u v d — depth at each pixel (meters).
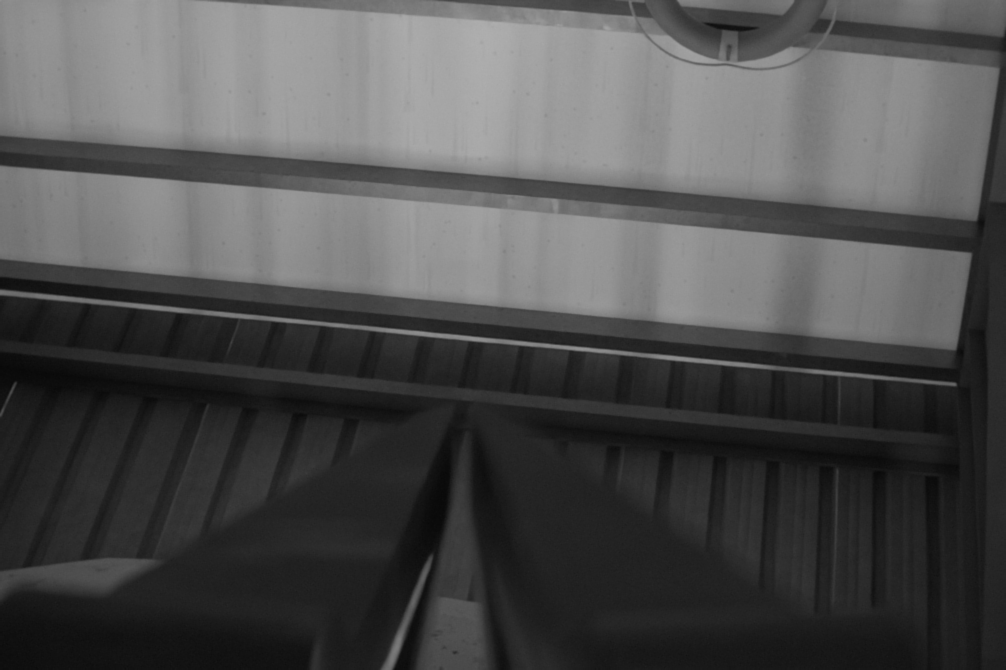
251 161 7.036
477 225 7.108
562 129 6.867
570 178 6.955
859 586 6.423
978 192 6.761
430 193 6.900
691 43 6.358
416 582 0.155
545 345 7.320
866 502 6.715
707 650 0.108
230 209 7.228
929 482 6.824
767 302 7.092
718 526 6.679
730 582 0.134
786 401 7.119
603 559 0.138
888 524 6.647
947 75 6.566
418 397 6.922
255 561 0.136
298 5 6.619
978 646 6.019
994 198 6.519
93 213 7.322
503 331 7.132
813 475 6.821
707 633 0.110
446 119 6.910
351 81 6.894
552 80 6.781
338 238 7.220
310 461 6.880
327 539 0.141
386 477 0.156
